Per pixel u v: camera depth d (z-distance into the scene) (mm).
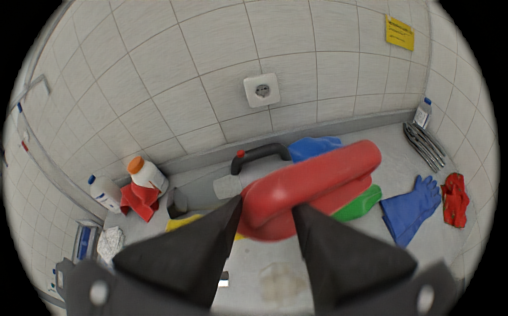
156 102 358
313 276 51
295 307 214
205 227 69
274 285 258
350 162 96
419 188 263
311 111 440
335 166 95
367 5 164
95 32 140
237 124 453
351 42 269
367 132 468
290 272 270
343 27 239
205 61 304
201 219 78
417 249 182
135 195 445
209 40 267
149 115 382
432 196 226
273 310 219
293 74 350
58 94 193
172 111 389
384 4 135
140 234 402
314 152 420
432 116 333
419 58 233
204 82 344
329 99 410
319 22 239
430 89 289
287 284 254
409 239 208
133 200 425
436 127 324
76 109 275
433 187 243
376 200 291
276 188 92
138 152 474
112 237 379
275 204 91
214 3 198
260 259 305
